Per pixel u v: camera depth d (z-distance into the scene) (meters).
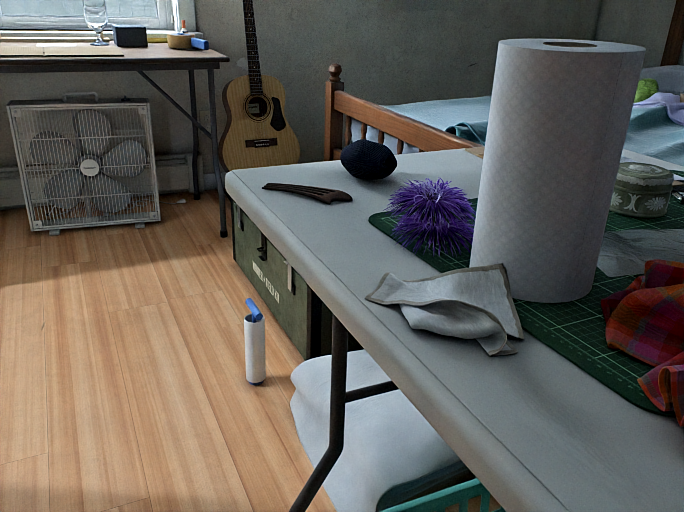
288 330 1.874
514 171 0.563
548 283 0.588
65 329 1.929
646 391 0.465
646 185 0.808
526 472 0.397
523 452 0.411
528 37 3.686
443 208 0.681
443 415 0.463
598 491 0.382
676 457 0.412
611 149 0.546
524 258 0.584
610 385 0.478
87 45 2.500
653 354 0.516
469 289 0.607
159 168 3.017
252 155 2.911
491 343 0.527
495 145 0.577
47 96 2.758
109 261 2.388
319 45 3.177
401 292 0.595
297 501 1.051
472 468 0.437
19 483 1.354
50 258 2.397
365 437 1.321
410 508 1.034
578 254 0.580
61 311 2.030
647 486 0.387
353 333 0.598
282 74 3.154
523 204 0.567
